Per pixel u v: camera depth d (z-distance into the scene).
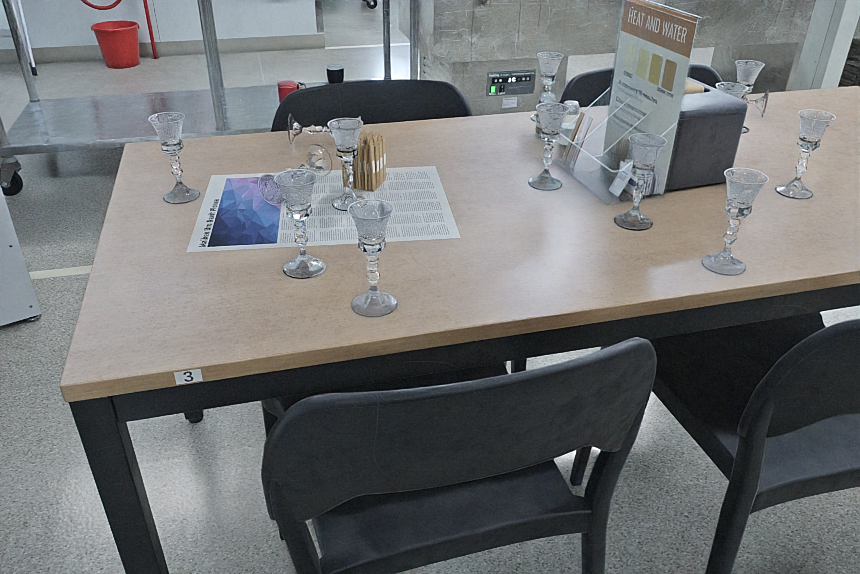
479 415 0.751
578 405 0.806
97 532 1.531
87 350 0.867
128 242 1.102
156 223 1.158
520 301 0.967
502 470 0.833
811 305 1.071
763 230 1.151
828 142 1.497
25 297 2.142
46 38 4.728
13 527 1.541
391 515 1.008
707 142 1.245
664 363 1.309
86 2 4.584
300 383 0.904
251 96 3.456
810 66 2.781
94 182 3.111
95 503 1.598
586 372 0.769
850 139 1.514
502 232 1.139
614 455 0.960
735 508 1.050
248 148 1.446
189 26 4.903
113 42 4.575
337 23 5.915
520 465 0.839
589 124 1.321
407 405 0.716
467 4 3.038
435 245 1.100
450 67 3.251
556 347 0.984
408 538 0.973
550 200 1.243
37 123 3.103
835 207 1.226
